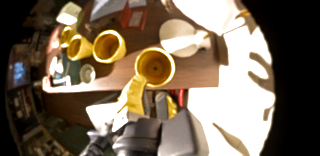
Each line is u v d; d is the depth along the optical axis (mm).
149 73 298
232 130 144
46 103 2217
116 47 297
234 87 164
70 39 252
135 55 301
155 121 54
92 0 254
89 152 304
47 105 2217
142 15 246
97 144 376
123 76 327
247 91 96
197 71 270
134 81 94
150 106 1308
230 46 145
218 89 269
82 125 1762
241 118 112
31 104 1371
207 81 268
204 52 246
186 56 254
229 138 147
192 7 58
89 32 309
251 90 77
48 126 1285
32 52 731
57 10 865
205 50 223
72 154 768
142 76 117
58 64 262
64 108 1813
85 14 285
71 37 250
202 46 222
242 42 76
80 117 1703
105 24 239
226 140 160
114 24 283
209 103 347
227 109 199
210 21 59
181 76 287
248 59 73
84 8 274
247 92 96
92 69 320
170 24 233
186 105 712
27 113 1188
